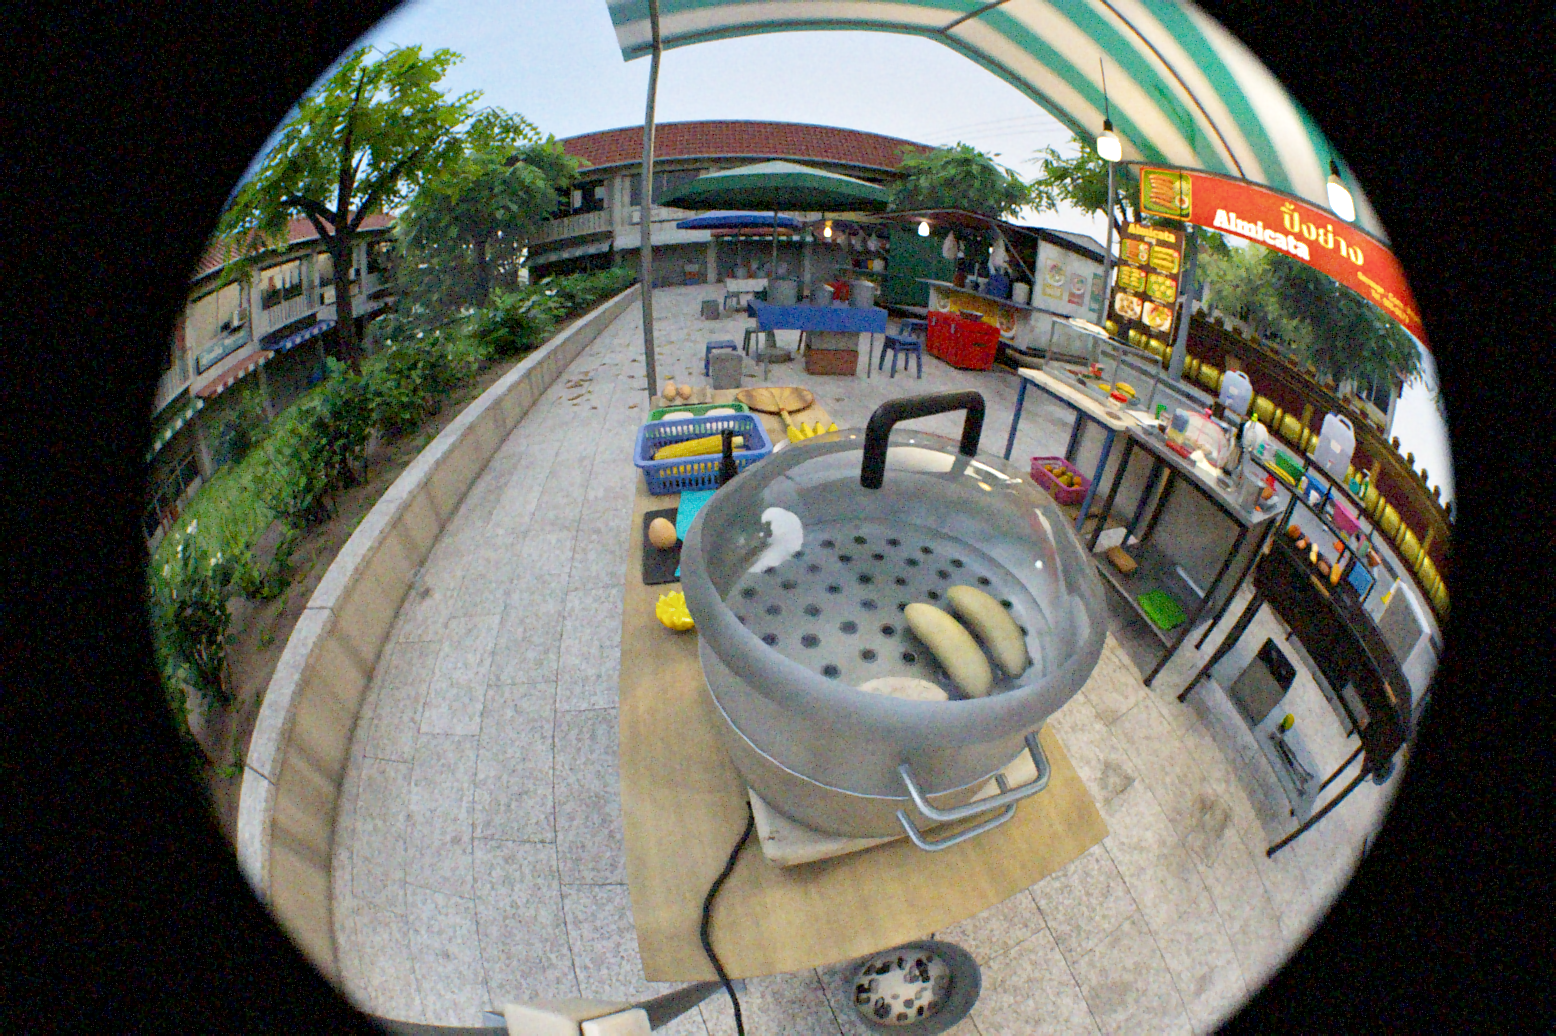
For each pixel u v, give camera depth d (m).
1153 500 1.733
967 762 0.209
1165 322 1.428
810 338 4.121
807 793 0.260
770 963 0.246
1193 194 0.917
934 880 0.318
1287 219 0.452
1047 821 0.354
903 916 0.287
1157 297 1.423
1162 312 1.425
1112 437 1.456
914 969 0.550
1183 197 0.987
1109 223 1.518
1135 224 1.361
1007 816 0.225
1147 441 1.253
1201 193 0.866
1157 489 1.698
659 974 0.221
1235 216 0.746
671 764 0.426
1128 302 1.624
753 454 0.858
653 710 0.483
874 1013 0.461
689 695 0.507
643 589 0.656
